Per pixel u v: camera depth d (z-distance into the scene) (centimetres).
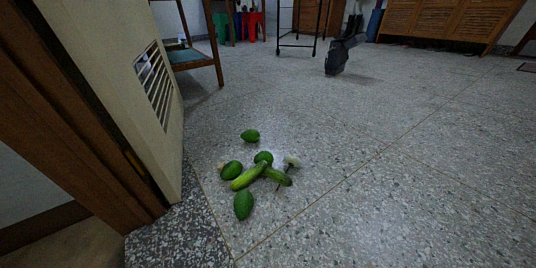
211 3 342.2
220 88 148.7
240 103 124.9
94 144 37.9
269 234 53.5
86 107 34.1
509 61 179.6
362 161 76.2
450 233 51.9
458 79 146.2
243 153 82.9
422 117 102.2
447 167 71.9
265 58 224.2
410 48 240.1
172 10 314.6
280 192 65.2
